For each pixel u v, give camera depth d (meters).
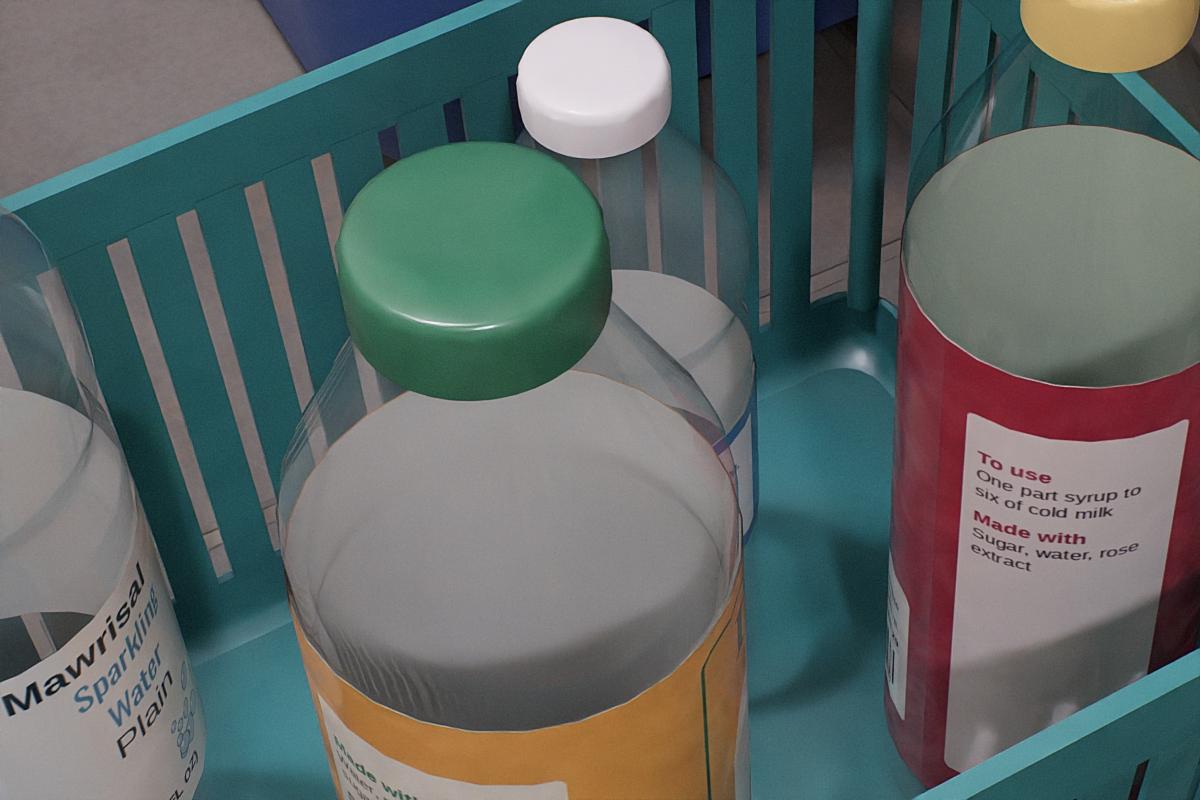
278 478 0.717
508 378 0.444
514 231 0.448
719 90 0.706
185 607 0.731
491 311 0.437
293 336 0.815
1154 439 0.554
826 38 0.886
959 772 0.659
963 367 0.550
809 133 0.734
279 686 0.731
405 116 0.658
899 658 0.654
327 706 0.513
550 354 0.444
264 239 0.841
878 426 0.777
